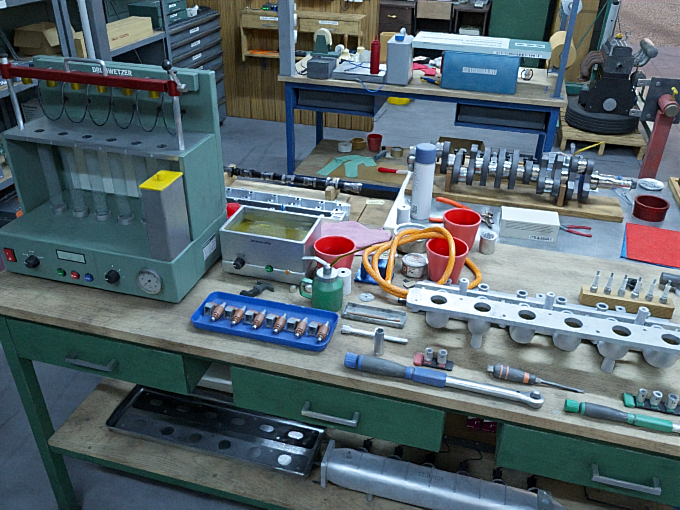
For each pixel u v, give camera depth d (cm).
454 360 130.8
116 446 174.3
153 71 143.2
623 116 474.9
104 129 150.8
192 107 147.8
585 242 183.1
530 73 360.0
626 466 121.1
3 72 141.8
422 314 145.0
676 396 117.7
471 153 202.1
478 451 174.3
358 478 154.3
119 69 145.4
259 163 452.6
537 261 167.2
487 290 148.9
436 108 578.4
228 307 141.1
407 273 159.2
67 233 149.9
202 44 461.0
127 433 176.1
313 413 133.8
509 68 313.9
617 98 469.1
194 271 150.3
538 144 386.7
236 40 508.9
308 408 135.6
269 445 175.1
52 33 333.1
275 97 524.9
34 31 328.1
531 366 129.6
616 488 124.7
